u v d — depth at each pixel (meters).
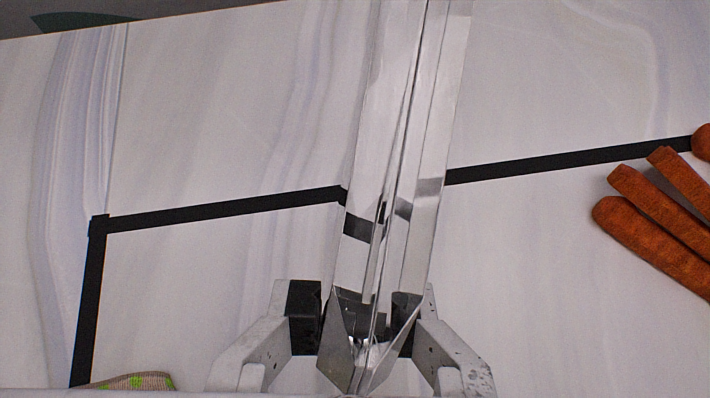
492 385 0.119
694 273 0.340
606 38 0.463
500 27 0.478
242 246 0.390
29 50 0.503
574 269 0.365
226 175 0.421
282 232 0.393
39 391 0.108
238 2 1.044
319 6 0.506
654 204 0.349
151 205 0.412
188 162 0.429
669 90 0.432
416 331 0.139
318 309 0.144
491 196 0.396
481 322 0.352
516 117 0.429
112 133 0.448
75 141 0.447
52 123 0.458
